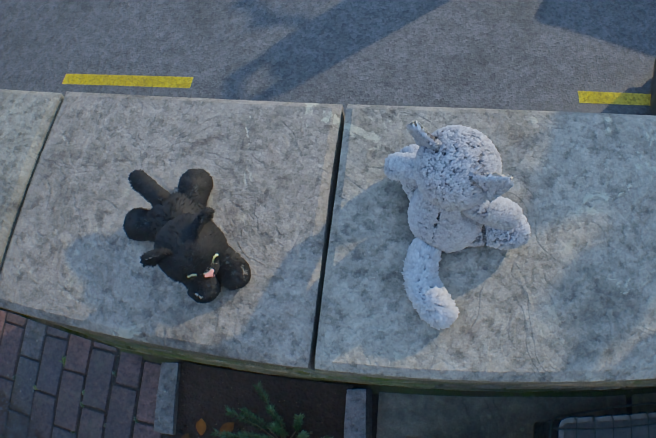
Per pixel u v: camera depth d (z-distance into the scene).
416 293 0.640
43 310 0.665
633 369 0.603
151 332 0.653
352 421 1.284
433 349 0.635
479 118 0.826
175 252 0.594
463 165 0.544
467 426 1.354
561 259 0.691
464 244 0.672
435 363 0.625
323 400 1.336
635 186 0.746
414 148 0.724
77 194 0.774
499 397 1.396
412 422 1.368
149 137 0.829
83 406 1.378
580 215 0.726
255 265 0.707
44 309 0.666
